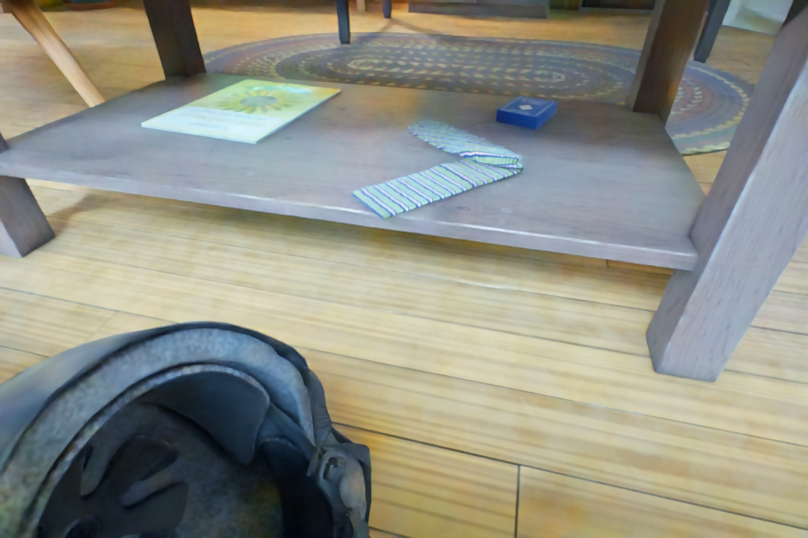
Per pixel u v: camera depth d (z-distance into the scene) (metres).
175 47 0.891
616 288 0.605
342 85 0.878
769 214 0.366
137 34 2.038
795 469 0.401
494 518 0.367
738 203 0.368
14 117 1.135
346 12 1.798
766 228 0.373
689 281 0.435
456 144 0.628
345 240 0.696
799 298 0.590
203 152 0.610
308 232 0.713
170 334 0.197
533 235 0.451
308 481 0.311
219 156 0.599
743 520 0.366
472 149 0.580
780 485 0.389
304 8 2.749
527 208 0.492
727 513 0.370
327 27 2.220
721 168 0.404
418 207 0.492
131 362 0.179
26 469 0.143
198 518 0.310
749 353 0.513
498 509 0.373
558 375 0.486
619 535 0.356
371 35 2.020
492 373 0.488
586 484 0.389
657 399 0.461
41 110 1.181
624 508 0.373
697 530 0.359
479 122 0.713
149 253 0.665
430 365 0.496
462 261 0.653
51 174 0.567
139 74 1.478
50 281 0.610
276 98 0.791
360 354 0.508
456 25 2.294
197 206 0.779
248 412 0.268
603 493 0.383
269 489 0.324
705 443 0.421
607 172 0.567
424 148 0.626
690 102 1.250
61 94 1.294
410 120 0.718
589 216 0.479
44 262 0.644
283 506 0.319
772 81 0.343
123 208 0.770
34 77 1.438
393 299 0.586
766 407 0.454
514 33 2.121
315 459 0.284
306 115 0.734
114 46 1.827
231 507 0.319
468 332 0.537
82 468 0.245
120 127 0.684
